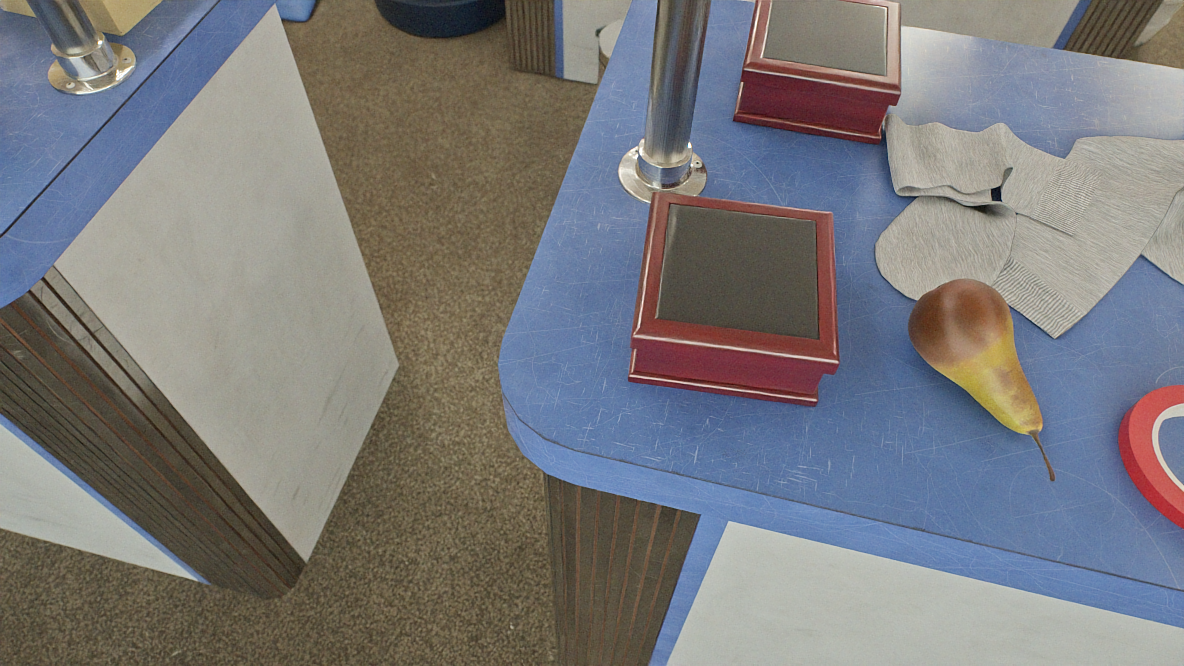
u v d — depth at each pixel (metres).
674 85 0.586
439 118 2.112
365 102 2.144
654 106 0.610
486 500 1.483
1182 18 2.461
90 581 1.379
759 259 0.547
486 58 2.268
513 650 1.327
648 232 0.562
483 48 2.296
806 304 0.525
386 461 1.525
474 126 2.096
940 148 0.692
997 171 0.665
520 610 1.366
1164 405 0.545
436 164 2.009
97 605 1.356
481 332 1.707
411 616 1.356
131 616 1.347
